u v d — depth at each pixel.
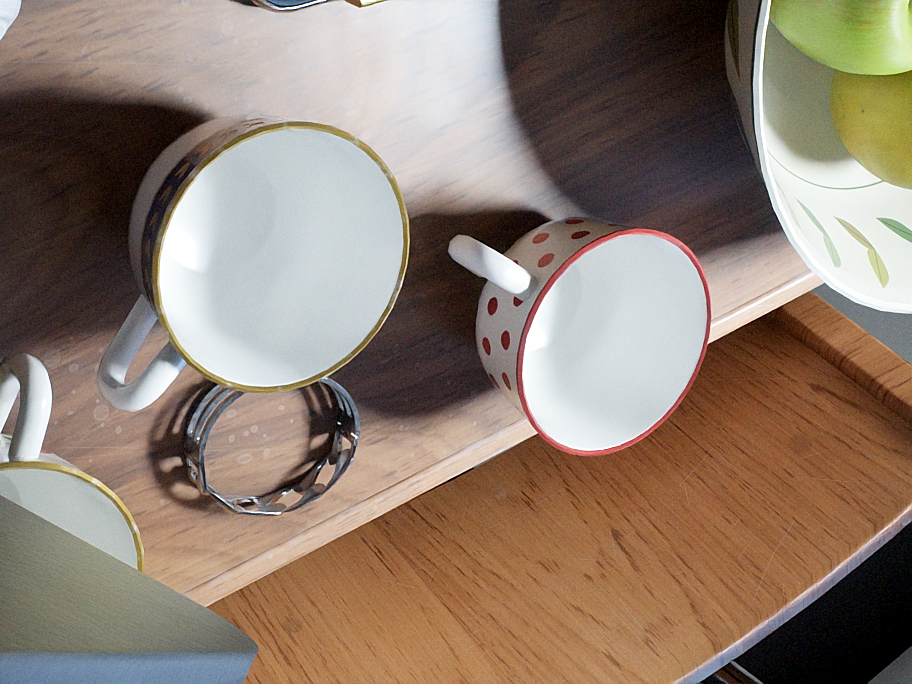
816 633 1.034
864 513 0.651
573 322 0.624
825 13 0.562
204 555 0.579
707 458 0.688
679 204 0.644
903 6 0.556
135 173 0.514
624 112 0.613
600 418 0.602
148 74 0.504
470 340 0.611
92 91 0.497
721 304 0.677
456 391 0.616
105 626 0.057
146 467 0.553
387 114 0.557
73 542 0.071
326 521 0.605
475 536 0.669
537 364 0.617
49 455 0.482
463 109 0.573
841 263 0.603
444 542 0.667
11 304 0.506
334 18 0.533
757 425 0.695
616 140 0.615
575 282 0.619
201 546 0.577
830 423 0.686
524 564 0.656
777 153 0.627
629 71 0.607
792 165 0.633
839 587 1.030
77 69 0.492
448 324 0.603
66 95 0.493
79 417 0.533
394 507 0.620
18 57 0.481
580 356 0.624
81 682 0.052
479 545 0.665
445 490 0.691
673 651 0.617
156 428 0.550
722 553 0.650
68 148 0.499
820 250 0.592
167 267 0.519
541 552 0.661
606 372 0.619
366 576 0.651
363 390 0.592
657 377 0.605
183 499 0.566
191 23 0.506
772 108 0.632
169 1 0.500
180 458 0.560
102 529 0.508
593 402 0.610
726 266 0.671
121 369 0.500
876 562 1.042
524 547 0.663
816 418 0.689
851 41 0.563
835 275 0.589
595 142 0.610
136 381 0.480
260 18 0.518
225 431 0.566
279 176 0.530
